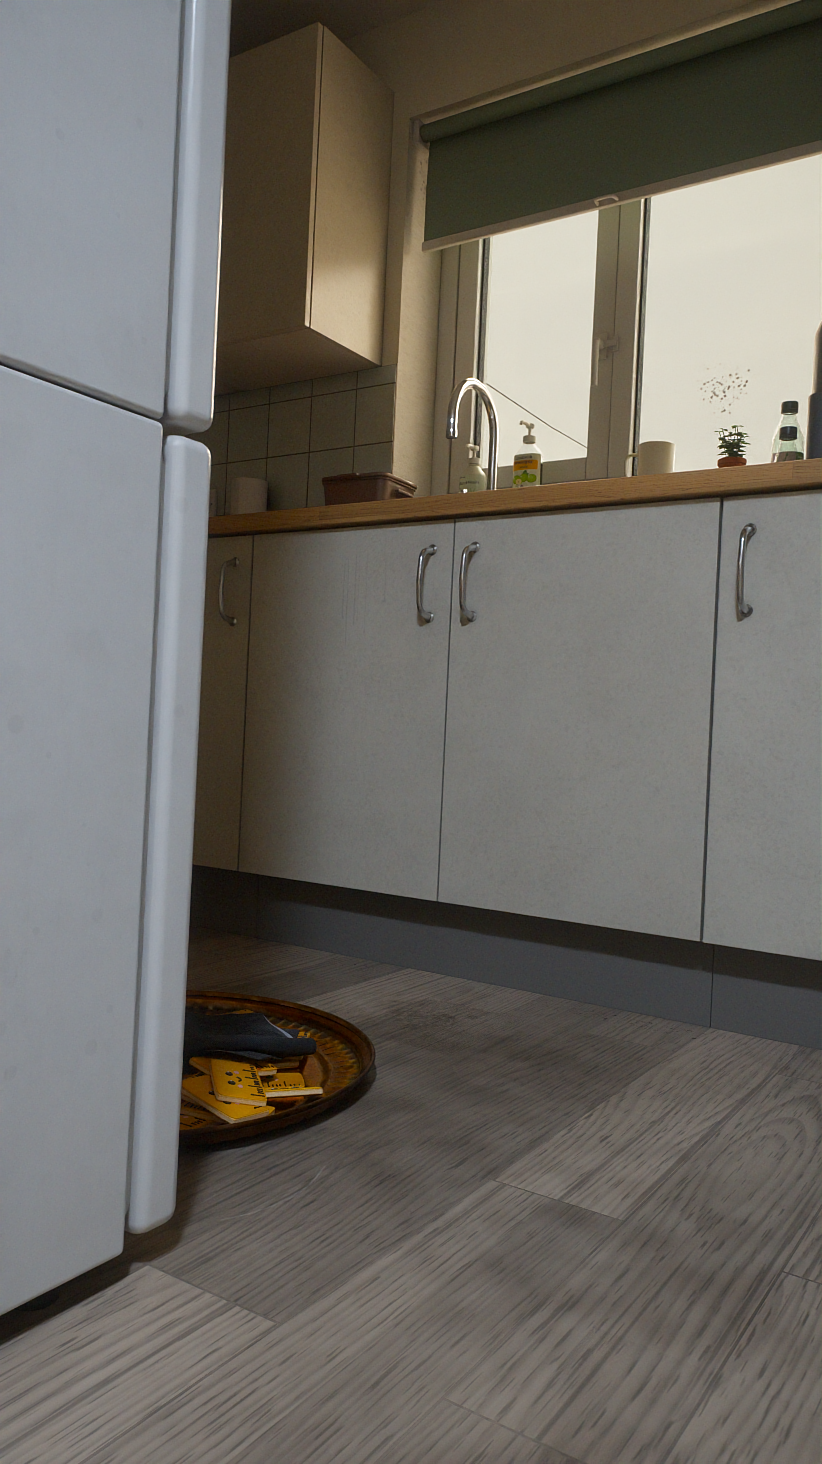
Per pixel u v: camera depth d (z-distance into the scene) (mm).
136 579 852
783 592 1636
